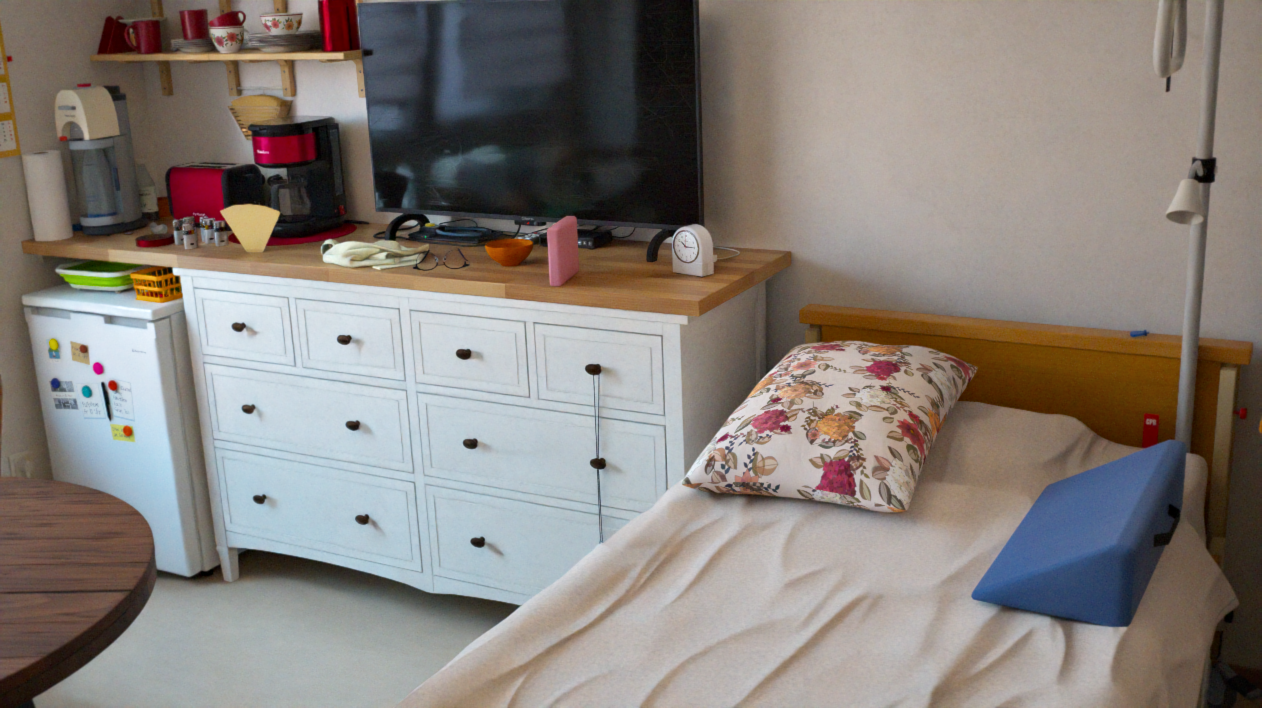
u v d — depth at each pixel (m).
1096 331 3.064
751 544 2.472
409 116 3.740
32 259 4.077
